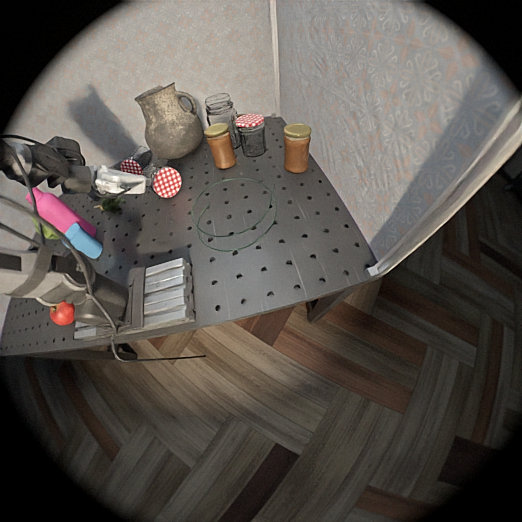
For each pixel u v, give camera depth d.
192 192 0.475
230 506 0.564
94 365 0.937
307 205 0.423
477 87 0.081
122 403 0.831
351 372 0.888
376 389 0.828
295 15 0.262
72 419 0.736
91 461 0.614
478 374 0.746
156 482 0.609
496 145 0.082
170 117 0.425
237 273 0.355
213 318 0.317
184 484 0.619
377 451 0.664
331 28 0.200
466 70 0.081
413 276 1.107
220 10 0.301
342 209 0.412
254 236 0.391
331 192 0.439
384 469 0.607
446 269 1.104
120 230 0.438
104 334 0.263
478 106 0.089
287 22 0.306
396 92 0.167
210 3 0.277
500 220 1.281
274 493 0.603
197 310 0.325
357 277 0.334
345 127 0.307
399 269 1.139
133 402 0.839
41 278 0.129
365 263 0.346
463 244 1.186
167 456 0.696
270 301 0.326
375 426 0.733
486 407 0.636
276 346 0.987
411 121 0.168
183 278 0.314
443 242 1.209
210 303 0.330
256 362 0.952
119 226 0.446
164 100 0.385
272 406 0.838
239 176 0.490
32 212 0.088
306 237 0.394
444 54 0.089
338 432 0.744
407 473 0.569
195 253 0.382
